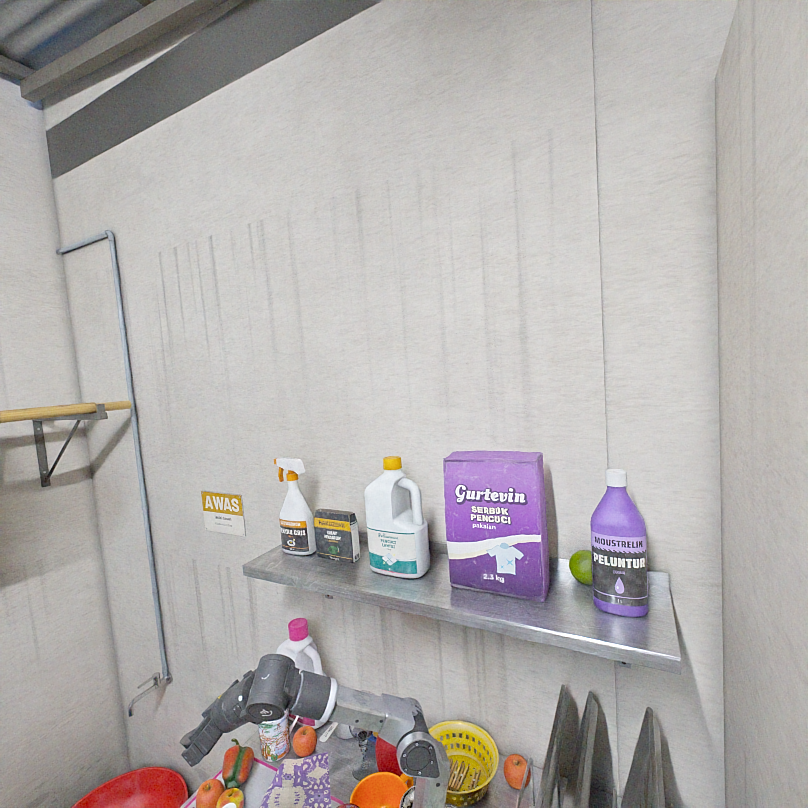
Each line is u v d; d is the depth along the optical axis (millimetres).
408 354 1129
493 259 1001
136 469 1762
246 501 1476
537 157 934
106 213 1676
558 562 1000
